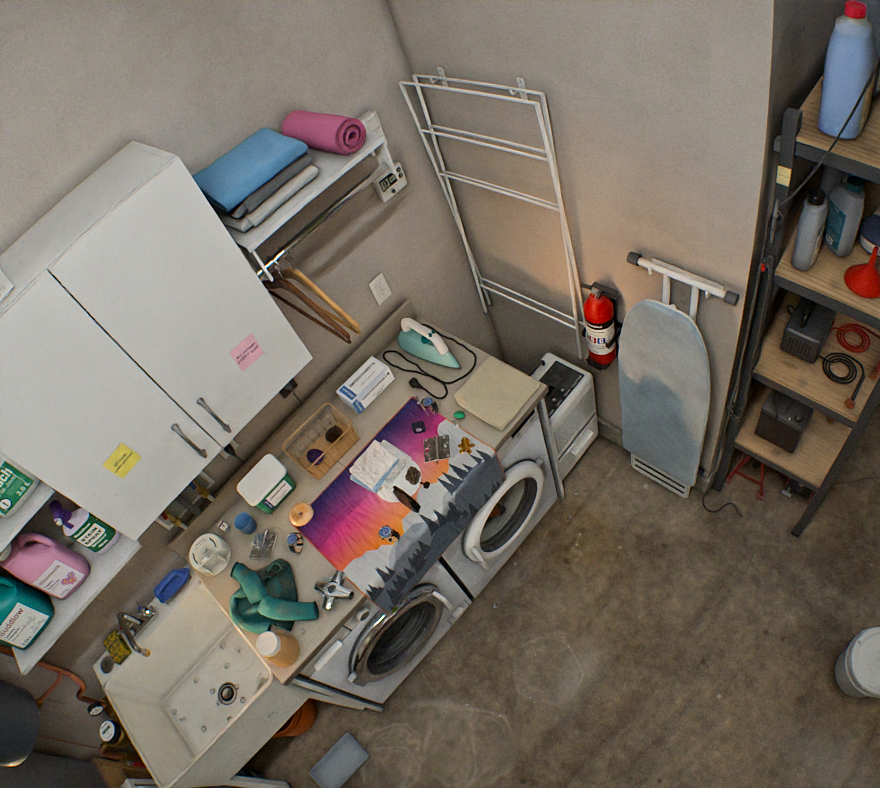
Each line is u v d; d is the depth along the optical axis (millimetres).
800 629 2029
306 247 1863
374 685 2207
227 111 1454
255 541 1947
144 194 1110
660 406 2016
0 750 1341
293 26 1457
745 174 1243
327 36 1545
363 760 2246
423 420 2038
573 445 2600
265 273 1453
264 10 1375
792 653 1989
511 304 2554
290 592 1776
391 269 2184
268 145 1422
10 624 1406
